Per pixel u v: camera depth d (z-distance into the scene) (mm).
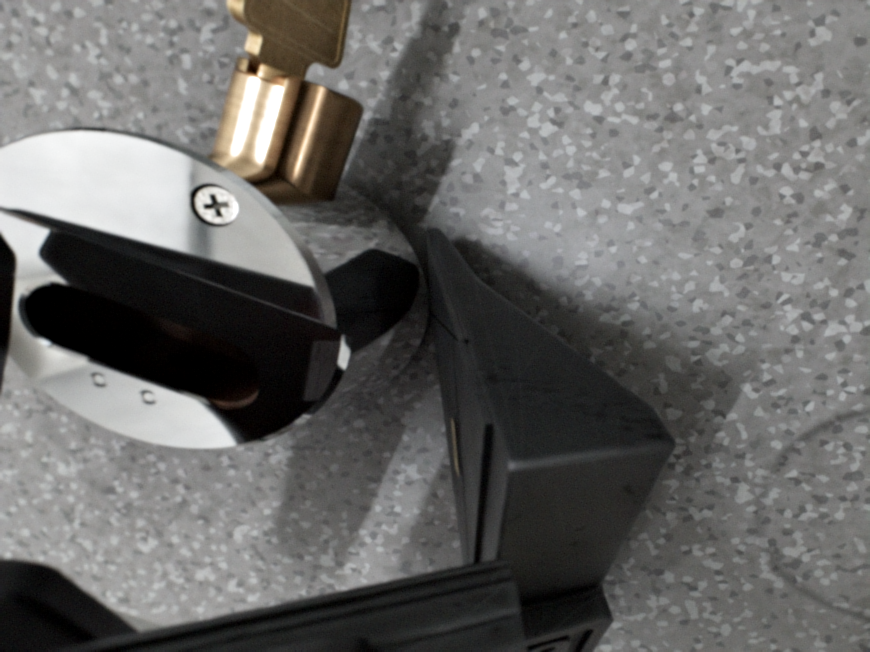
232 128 84
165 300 88
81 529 140
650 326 114
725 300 111
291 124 85
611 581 126
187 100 116
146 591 141
